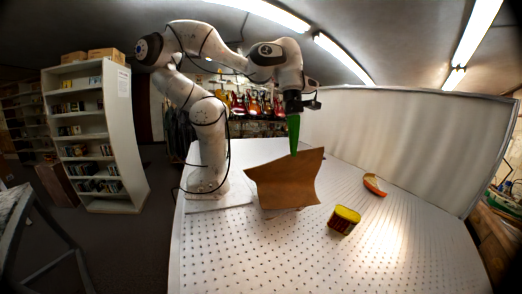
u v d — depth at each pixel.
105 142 0.717
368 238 0.242
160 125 2.949
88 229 0.454
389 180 0.551
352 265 0.178
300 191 0.516
